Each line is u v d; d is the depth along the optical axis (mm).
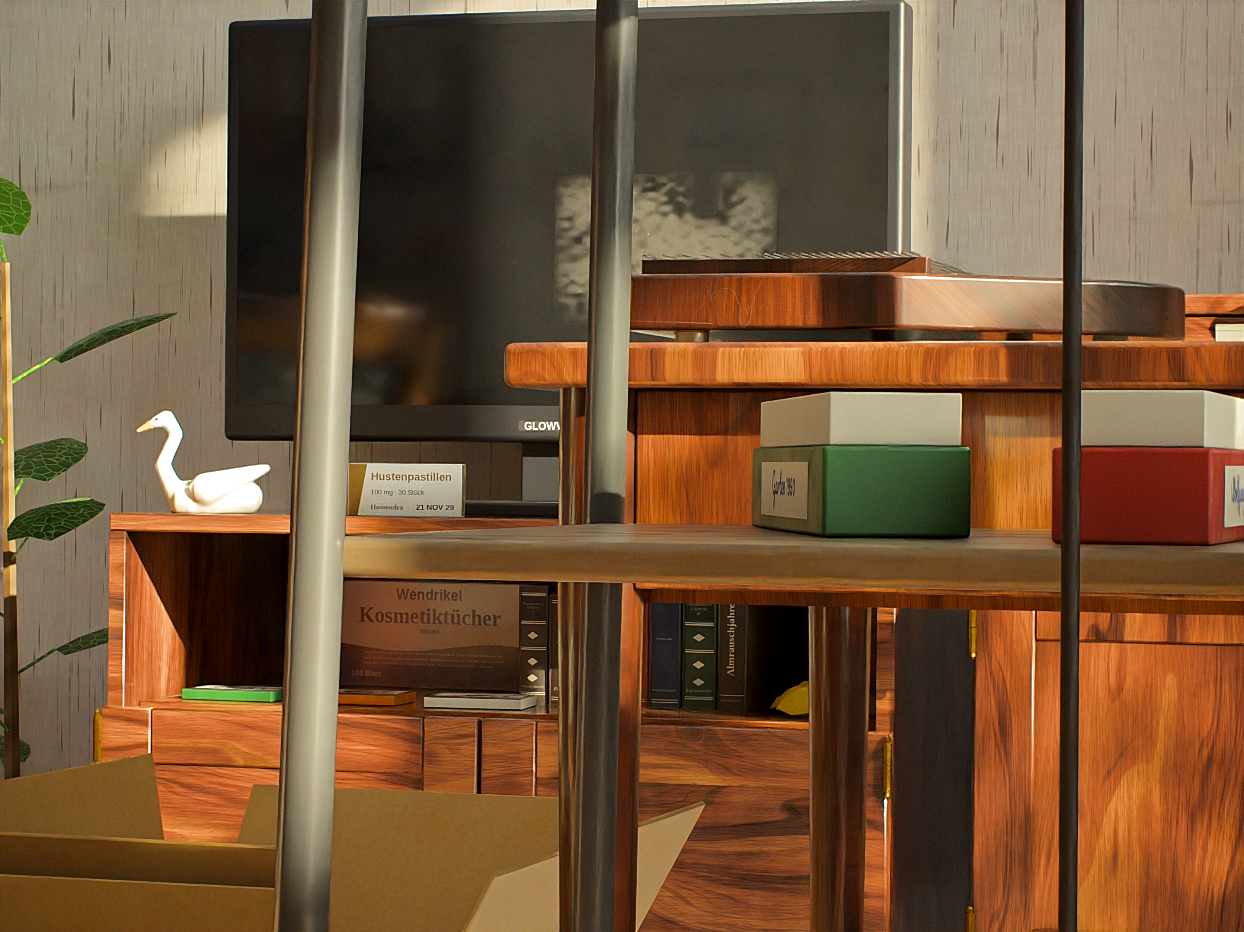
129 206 3584
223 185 3552
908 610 2938
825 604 1526
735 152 3124
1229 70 3235
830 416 1150
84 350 3409
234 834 3043
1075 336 967
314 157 1075
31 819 2007
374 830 2206
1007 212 3300
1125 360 1425
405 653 3353
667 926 2920
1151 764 2769
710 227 3129
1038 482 1466
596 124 1405
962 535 1150
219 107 3553
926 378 1451
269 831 2229
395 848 2193
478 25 3200
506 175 3191
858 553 1027
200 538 3271
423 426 3217
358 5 1077
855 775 2059
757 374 1474
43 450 3501
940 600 1510
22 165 3622
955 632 3182
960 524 1149
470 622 3323
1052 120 3286
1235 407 1163
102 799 2101
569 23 3173
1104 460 1079
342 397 1075
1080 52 969
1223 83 3237
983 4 3307
